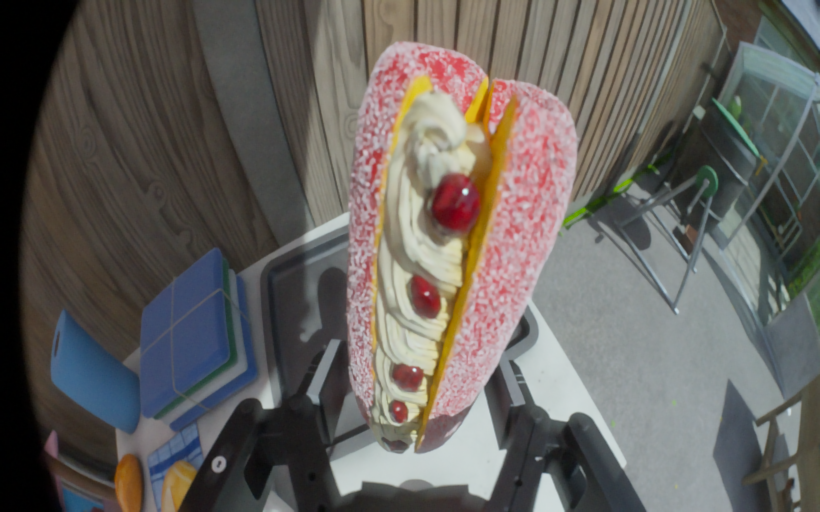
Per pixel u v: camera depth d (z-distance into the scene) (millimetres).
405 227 60
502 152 54
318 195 532
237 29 226
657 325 1232
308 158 462
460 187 51
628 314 1254
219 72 246
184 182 302
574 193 1325
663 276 1408
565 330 1191
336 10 311
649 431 953
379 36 380
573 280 1329
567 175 59
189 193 320
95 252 176
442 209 53
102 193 157
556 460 83
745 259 1677
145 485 166
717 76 1790
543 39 559
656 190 1829
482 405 333
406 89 53
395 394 94
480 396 338
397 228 62
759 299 1431
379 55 405
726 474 757
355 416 308
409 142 54
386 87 55
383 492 61
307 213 531
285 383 311
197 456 233
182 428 246
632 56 763
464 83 78
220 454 52
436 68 74
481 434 315
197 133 281
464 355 81
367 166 61
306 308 370
